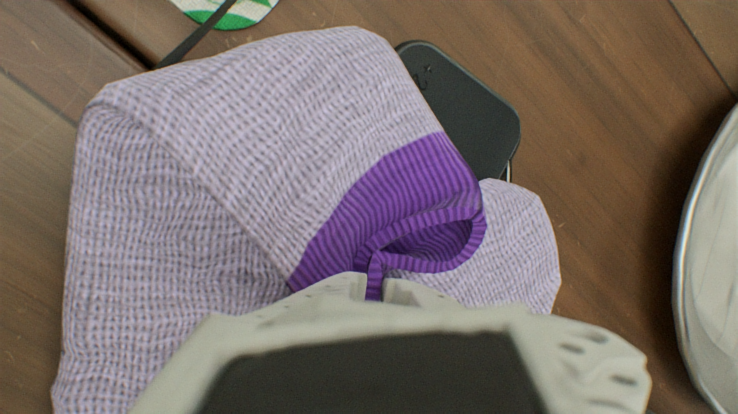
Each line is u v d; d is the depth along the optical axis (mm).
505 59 190
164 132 129
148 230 148
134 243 148
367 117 152
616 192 217
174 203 150
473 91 183
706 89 226
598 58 204
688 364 214
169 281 152
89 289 145
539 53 195
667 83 218
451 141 172
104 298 147
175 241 151
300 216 143
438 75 177
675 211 229
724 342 247
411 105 161
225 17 152
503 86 192
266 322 87
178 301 153
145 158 146
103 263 146
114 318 148
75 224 144
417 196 168
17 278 147
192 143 130
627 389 69
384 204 165
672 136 223
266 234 141
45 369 153
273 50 141
